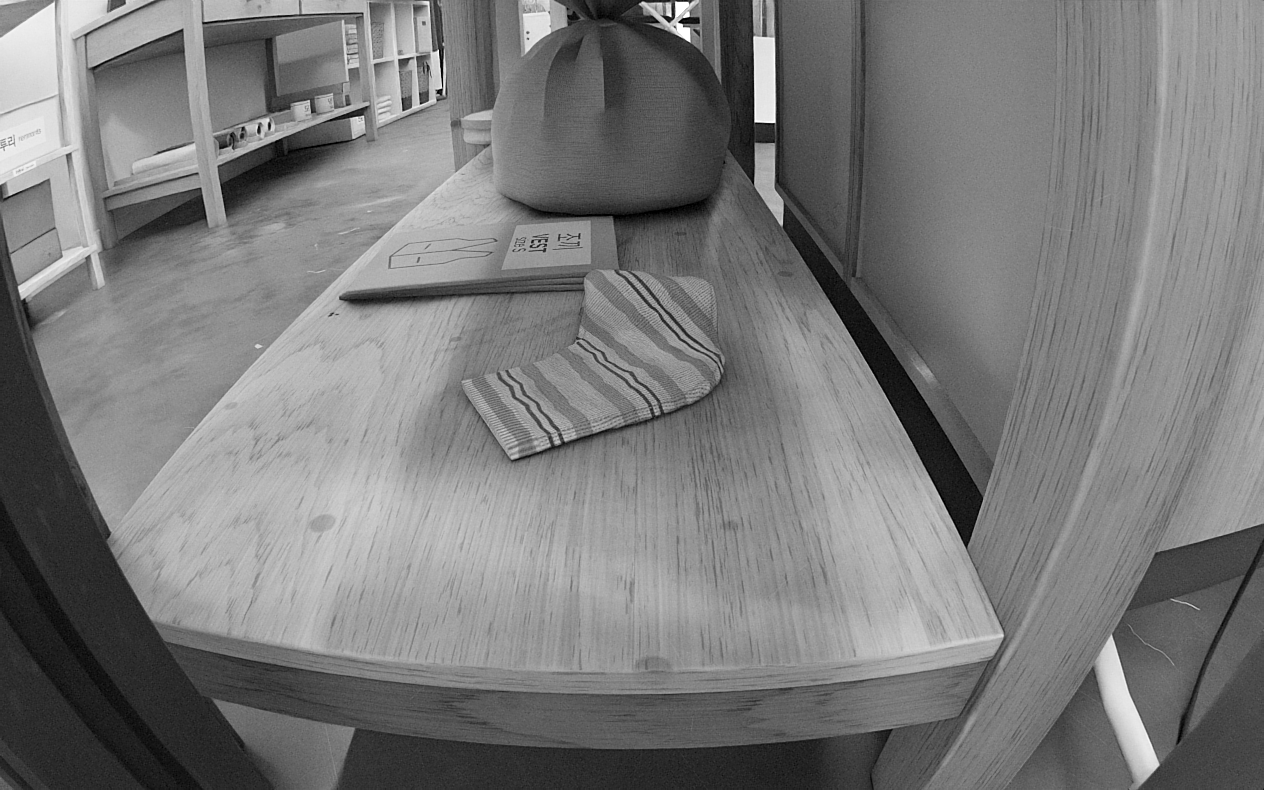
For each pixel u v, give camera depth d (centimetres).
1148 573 41.3
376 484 32.5
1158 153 12.7
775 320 47.3
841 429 35.1
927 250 58.4
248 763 13.3
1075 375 18.2
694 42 435.0
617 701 23.9
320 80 294.5
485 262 56.0
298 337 48.7
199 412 79.8
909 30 54.8
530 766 38.8
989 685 22.8
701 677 22.7
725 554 27.6
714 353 41.2
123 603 10.0
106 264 160.1
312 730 40.1
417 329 48.6
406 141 281.2
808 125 100.4
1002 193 42.5
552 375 39.7
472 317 49.9
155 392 85.5
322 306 54.1
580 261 54.9
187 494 31.6
